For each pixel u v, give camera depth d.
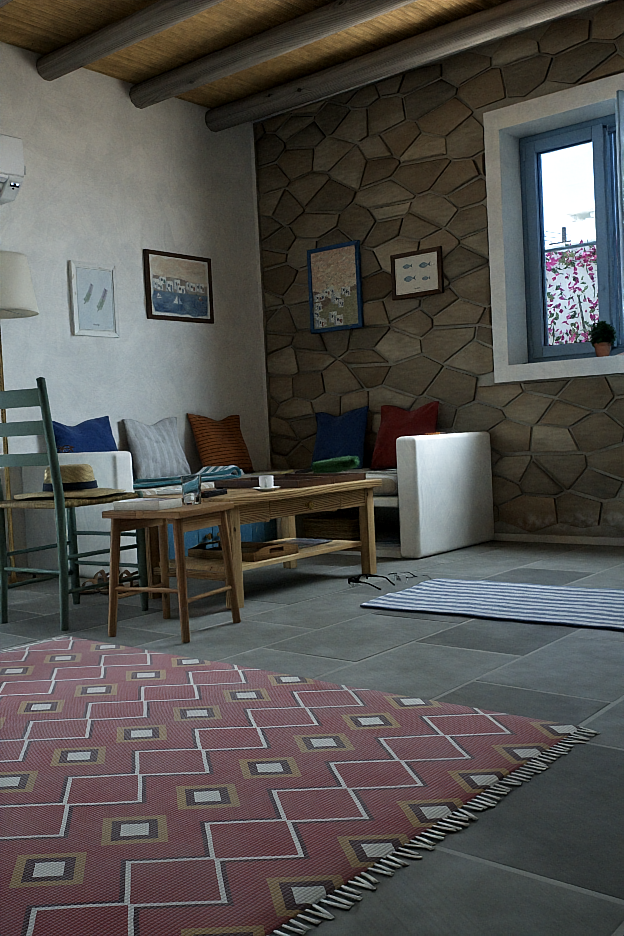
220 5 4.399
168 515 2.955
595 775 1.699
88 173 5.075
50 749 1.976
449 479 4.722
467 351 5.135
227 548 3.198
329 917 1.246
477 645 2.731
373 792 1.660
